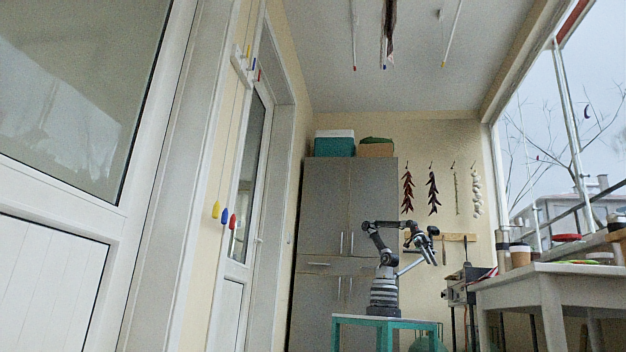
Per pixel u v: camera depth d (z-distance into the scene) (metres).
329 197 3.049
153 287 1.204
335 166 3.139
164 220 1.287
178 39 1.490
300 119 3.213
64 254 0.969
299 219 3.235
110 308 1.118
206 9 1.631
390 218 2.892
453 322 2.393
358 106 3.694
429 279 3.087
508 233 1.416
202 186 1.355
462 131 3.508
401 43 2.807
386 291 1.837
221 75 1.507
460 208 3.251
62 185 0.933
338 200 3.025
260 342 2.330
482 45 2.751
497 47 2.757
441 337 2.721
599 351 1.499
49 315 0.925
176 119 1.435
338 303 2.734
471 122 3.524
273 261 2.506
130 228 1.210
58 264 0.951
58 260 0.950
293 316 2.759
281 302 2.626
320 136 3.400
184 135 1.403
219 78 1.489
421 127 3.602
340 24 2.677
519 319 2.499
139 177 1.254
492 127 3.427
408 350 2.739
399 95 3.454
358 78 3.264
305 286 2.823
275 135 2.863
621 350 1.488
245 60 1.723
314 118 3.862
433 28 2.635
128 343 1.152
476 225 3.174
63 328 0.968
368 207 2.957
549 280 1.026
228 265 2.054
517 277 1.158
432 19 2.558
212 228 1.472
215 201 1.498
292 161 2.920
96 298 1.081
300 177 3.252
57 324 0.949
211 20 1.600
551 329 0.983
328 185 3.089
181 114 1.442
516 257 1.251
